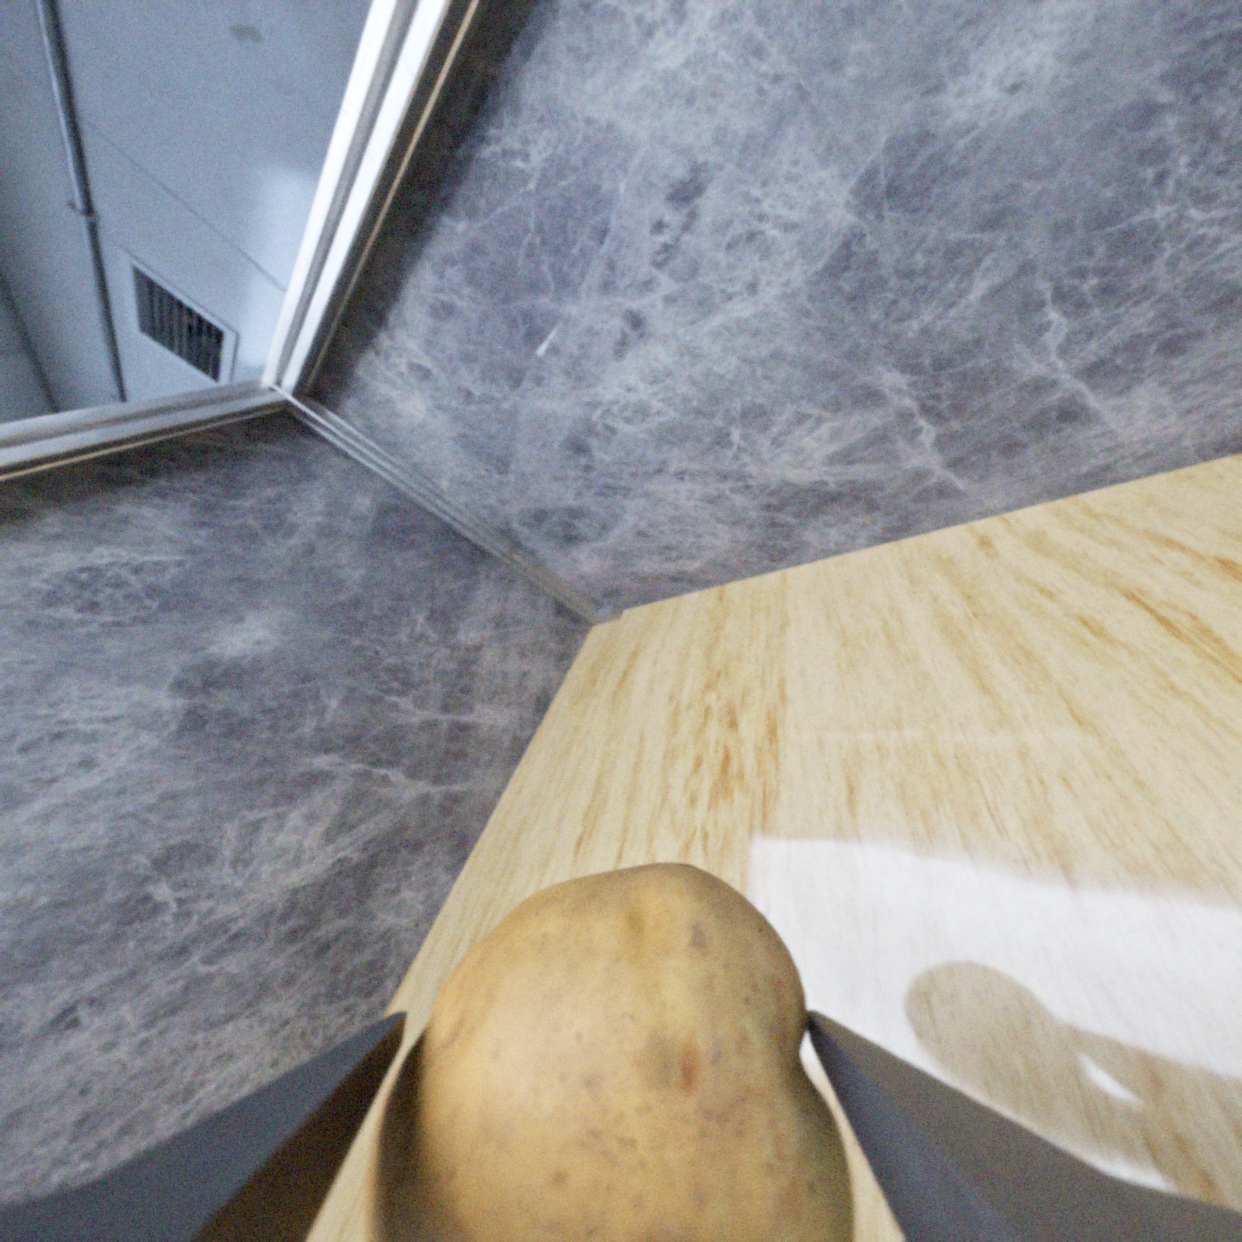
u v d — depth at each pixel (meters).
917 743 0.245
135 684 0.278
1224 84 0.169
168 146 0.820
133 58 0.721
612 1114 0.054
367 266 0.306
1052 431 0.289
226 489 0.360
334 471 0.438
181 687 0.293
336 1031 0.284
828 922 0.203
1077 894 0.166
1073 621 0.249
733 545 0.459
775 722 0.313
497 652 0.501
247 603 0.339
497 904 0.327
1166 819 0.168
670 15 0.187
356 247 0.281
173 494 0.331
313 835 0.314
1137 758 0.187
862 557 0.410
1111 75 0.173
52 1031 0.212
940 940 0.177
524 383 0.357
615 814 0.331
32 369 1.522
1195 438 0.272
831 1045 0.067
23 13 0.710
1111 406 0.268
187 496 0.338
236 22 0.651
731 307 0.274
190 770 0.281
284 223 0.883
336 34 0.634
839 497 0.375
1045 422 0.285
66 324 1.308
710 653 0.427
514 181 0.248
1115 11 0.162
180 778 0.276
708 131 0.213
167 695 0.287
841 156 0.209
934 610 0.312
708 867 0.257
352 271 0.305
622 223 0.252
